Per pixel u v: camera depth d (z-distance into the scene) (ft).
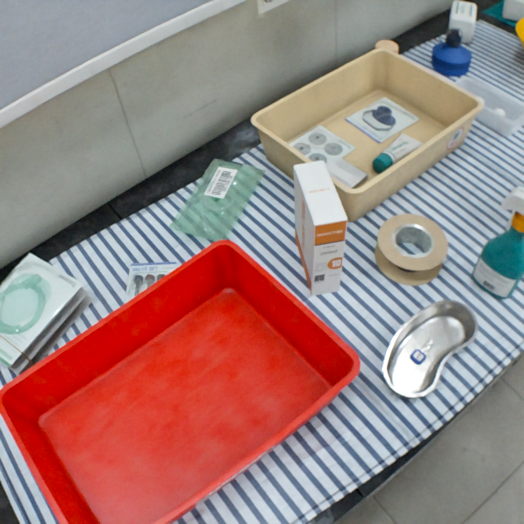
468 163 3.026
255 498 2.275
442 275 2.642
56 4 2.366
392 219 2.775
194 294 2.882
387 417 2.306
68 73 2.649
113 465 2.550
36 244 3.635
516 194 1.992
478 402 4.576
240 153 3.627
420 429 2.219
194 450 2.486
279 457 2.358
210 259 2.782
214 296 2.971
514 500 3.907
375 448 2.240
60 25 2.455
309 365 2.572
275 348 2.685
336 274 2.650
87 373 2.810
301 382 2.535
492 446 4.278
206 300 2.962
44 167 3.243
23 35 2.397
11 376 3.042
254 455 2.059
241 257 2.681
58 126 3.092
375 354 2.511
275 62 3.594
